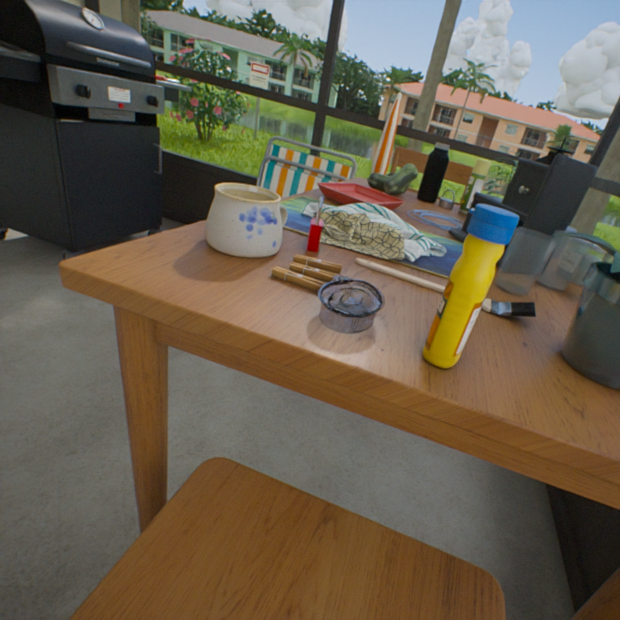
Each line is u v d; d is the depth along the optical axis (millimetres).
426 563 468
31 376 1130
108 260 417
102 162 1675
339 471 1090
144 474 563
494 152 1925
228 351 439
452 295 347
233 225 487
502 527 1053
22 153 1542
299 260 534
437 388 350
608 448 331
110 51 1570
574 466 334
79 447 968
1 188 1644
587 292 427
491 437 343
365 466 1127
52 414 1034
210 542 431
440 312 362
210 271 452
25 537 770
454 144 1953
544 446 333
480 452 411
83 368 1206
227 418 1164
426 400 344
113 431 1032
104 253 429
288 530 464
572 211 723
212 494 481
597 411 380
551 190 678
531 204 720
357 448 1181
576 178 684
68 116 1504
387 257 640
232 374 1345
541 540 1046
